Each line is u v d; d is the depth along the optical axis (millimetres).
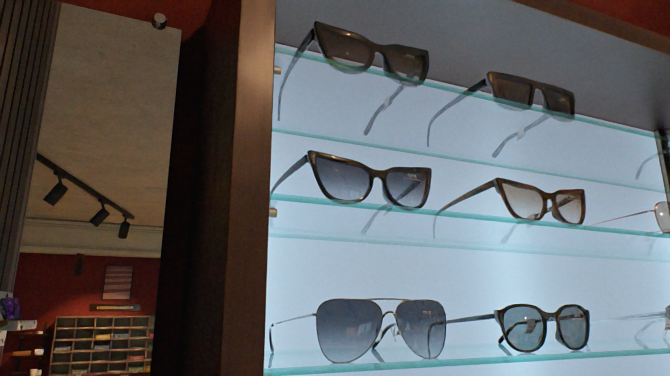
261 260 354
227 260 344
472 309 661
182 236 559
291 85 627
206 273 414
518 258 719
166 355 522
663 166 923
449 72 713
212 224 412
